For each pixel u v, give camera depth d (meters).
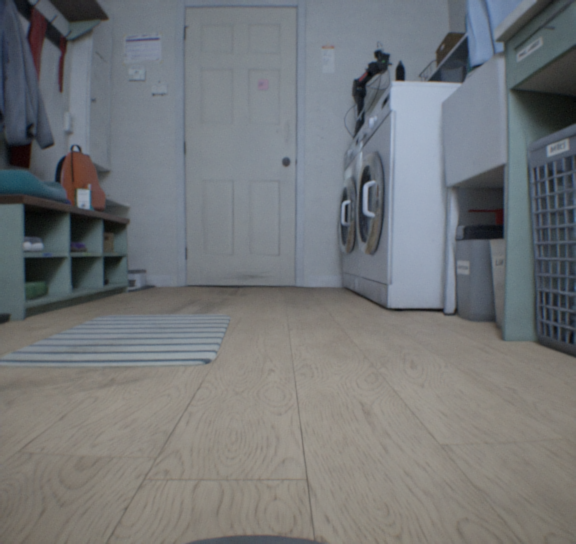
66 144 2.834
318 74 3.327
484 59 1.763
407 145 1.934
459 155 1.682
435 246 1.961
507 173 1.298
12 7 1.940
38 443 0.583
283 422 0.672
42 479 0.486
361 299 2.497
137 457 0.556
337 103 3.341
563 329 1.317
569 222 1.258
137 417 0.691
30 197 1.667
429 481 0.499
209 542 0.270
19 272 1.641
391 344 1.256
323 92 3.335
